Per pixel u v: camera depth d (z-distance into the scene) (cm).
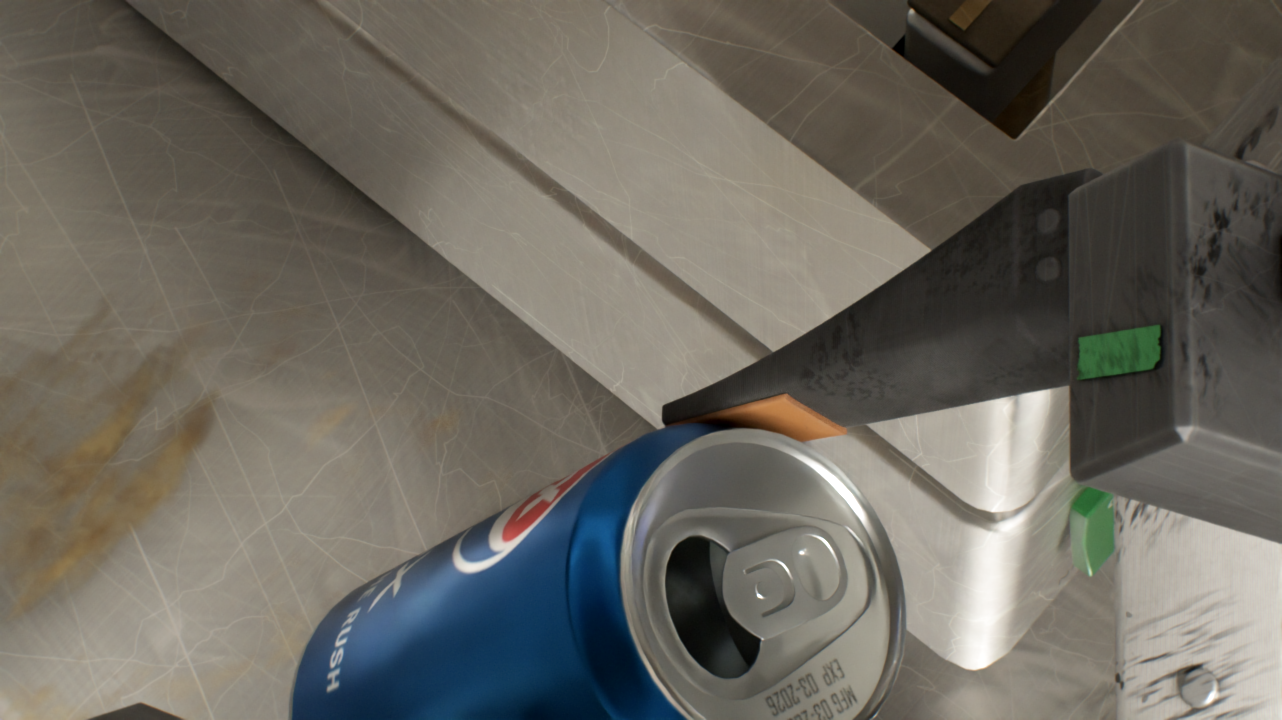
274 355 91.9
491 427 90.8
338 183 93.7
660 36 64.7
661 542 53.3
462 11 72.1
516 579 54.6
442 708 56.4
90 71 95.4
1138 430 41.6
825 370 54.3
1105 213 43.3
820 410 55.5
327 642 60.6
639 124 69.4
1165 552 48.5
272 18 83.6
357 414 91.1
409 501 90.1
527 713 54.4
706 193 69.8
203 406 91.5
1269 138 68.7
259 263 92.9
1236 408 41.5
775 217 67.8
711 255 72.8
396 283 92.5
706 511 53.9
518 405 91.0
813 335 54.7
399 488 90.3
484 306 92.1
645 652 52.3
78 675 88.8
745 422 55.8
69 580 89.8
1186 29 64.2
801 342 54.8
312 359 91.8
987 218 53.0
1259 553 47.5
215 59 91.1
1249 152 67.9
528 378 91.3
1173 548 48.4
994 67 65.4
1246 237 42.6
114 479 90.8
